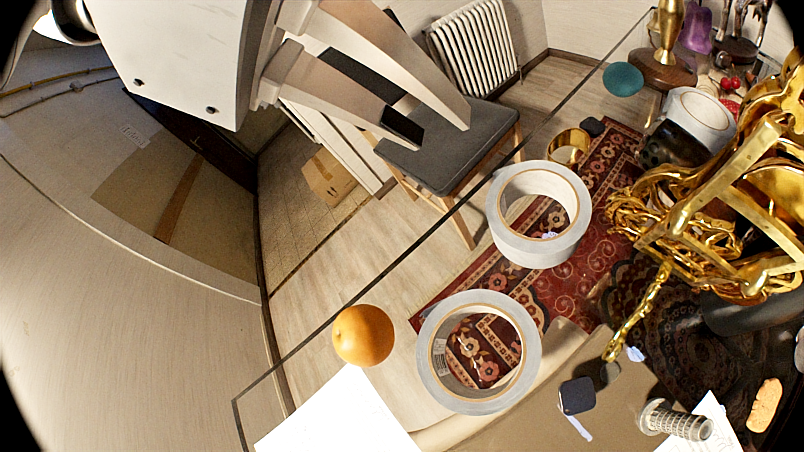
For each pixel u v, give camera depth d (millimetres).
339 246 1472
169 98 79
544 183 235
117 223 675
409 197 1400
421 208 1317
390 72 83
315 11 55
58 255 276
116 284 545
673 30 142
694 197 55
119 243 646
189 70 61
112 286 518
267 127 3370
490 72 1285
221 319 1062
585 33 1066
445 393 162
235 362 936
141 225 858
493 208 227
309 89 100
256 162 3287
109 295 483
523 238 198
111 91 850
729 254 52
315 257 1530
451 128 809
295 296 1441
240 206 2118
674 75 184
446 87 101
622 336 130
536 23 1244
